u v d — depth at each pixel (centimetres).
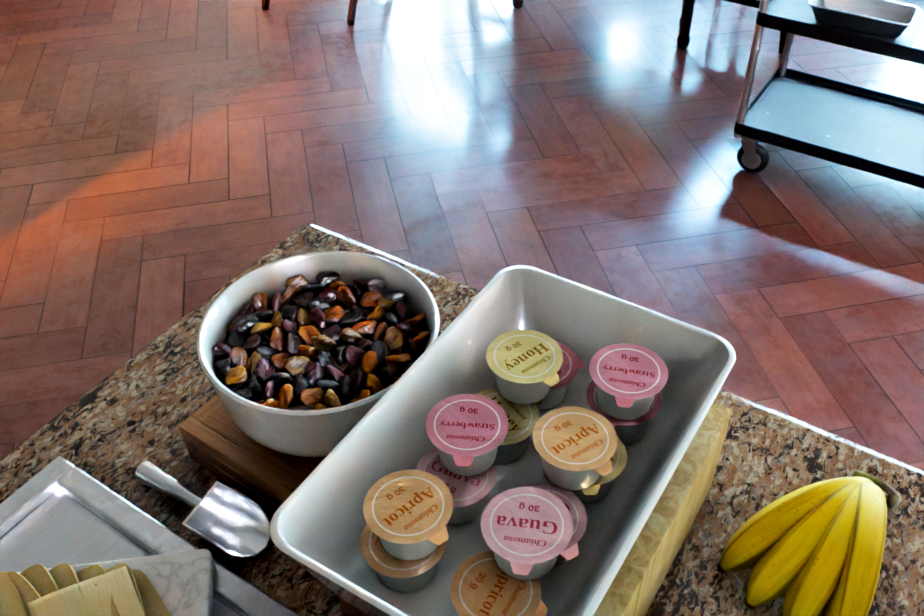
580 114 305.3
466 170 279.9
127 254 250.8
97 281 241.9
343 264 77.0
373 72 332.3
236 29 364.9
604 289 235.1
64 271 245.6
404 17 369.8
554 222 258.1
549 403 65.9
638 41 348.4
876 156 254.4
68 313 232.1
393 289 76.3
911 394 204.4
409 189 272.4
